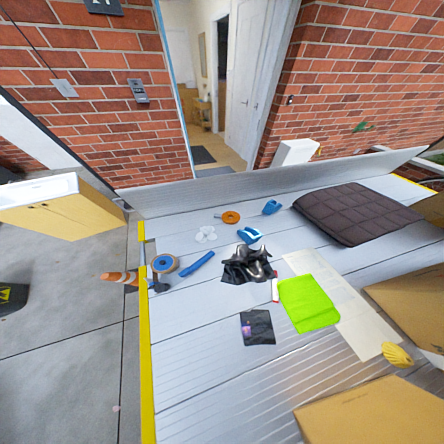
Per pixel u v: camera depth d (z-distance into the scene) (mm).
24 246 1458
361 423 261
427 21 981
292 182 760
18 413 768
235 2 1688
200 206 721
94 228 1488
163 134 1171
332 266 539
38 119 887
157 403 316
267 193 793
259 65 1688
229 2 1758
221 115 3691
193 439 286
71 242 1498
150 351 372
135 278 1097
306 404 318
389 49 1070
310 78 1099
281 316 430
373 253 581
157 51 776
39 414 767
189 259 550
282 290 472
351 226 551
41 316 1061
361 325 416
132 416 767
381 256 572
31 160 2284
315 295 465
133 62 787
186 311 435
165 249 578
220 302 452
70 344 958
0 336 980
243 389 332
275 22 1339
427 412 257
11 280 1231
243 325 402
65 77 769
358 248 596
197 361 361
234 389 331
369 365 362
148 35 722
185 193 595
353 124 1648
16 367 883
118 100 910
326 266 538
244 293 471
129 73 819
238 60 2009
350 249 592
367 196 671
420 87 1447
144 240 611
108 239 1531
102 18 647
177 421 301
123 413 773
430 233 655
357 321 423
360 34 946
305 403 319
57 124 933
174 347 379
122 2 627
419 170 1814
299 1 827
